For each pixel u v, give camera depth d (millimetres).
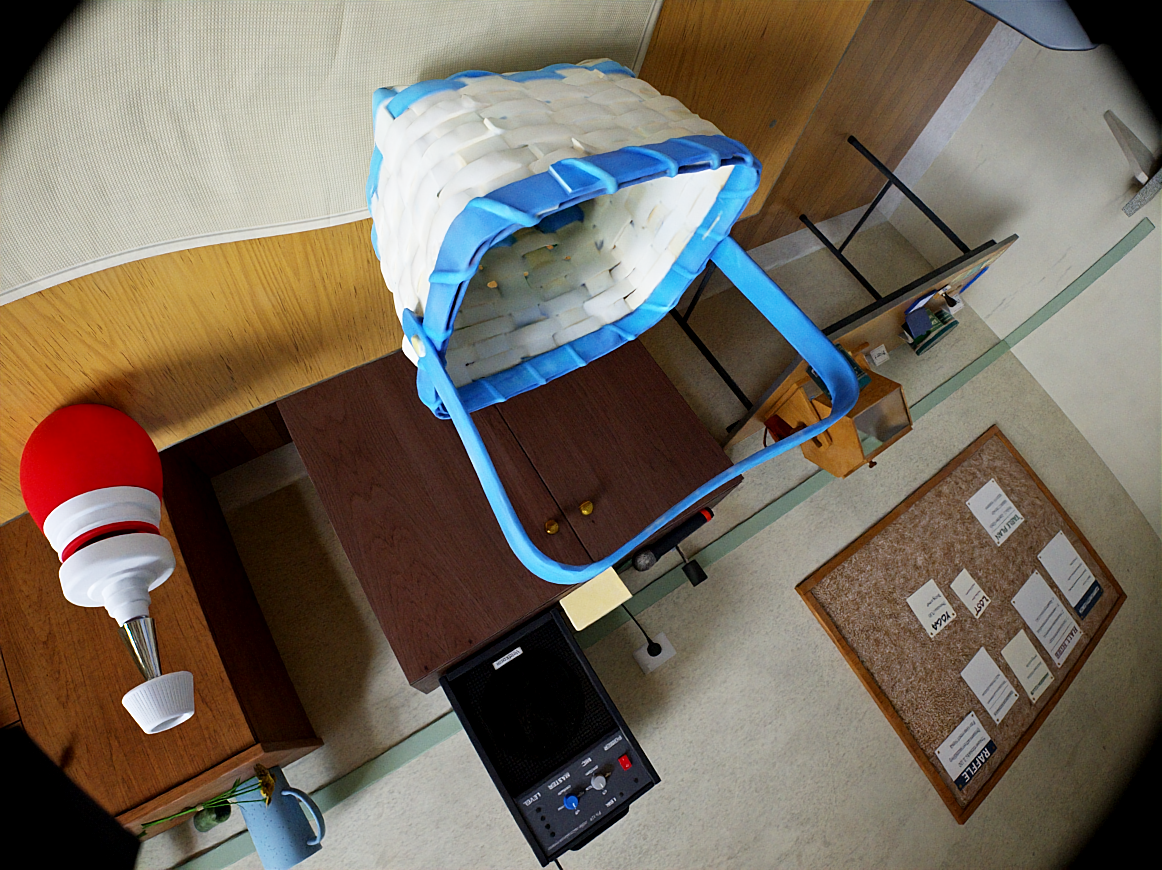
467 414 230
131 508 284
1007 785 1611
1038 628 1864
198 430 378
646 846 1412
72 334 262
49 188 200
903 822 1524
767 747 1573
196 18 186
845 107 1896
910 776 1589
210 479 1637
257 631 1359
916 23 1676
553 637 1283
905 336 2034
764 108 435
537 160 215
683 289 360
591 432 1403
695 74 364
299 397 1317
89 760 898
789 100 444
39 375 266
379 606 1141
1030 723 1701
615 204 361
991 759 1630
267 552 1590
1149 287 1885
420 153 224
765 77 403
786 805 1507
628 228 365
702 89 380
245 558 1572
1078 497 2186
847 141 2105
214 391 358
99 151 203
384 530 1212
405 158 228
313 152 263
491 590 1193
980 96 2131
